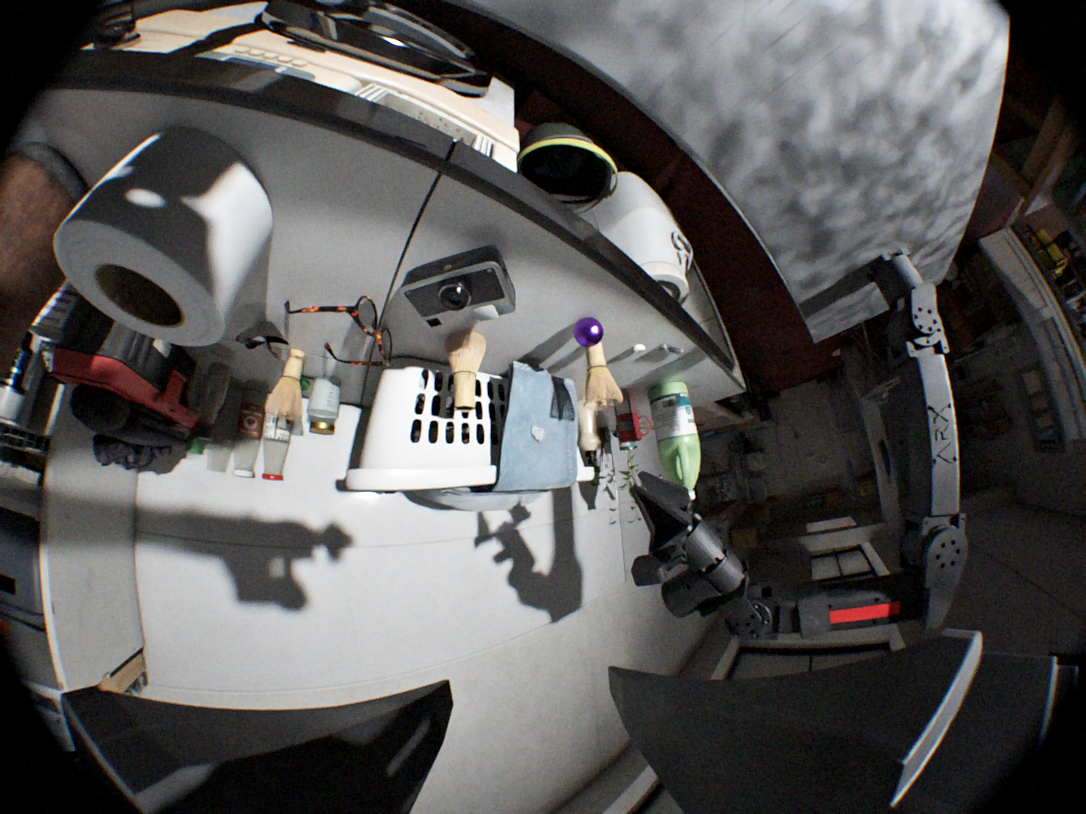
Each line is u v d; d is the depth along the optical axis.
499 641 0.618
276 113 0.067
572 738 0.588
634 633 1.071
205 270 0.081
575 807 0.381
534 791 0.396
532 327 0.377
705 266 1.414
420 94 0.188
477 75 0.249
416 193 0.164
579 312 0.351
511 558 0.748
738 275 1.472
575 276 0.284
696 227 1.136
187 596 0.182
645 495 0.297
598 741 0.635
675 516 0.266
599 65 0.079
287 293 0.221
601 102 0.597
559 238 0.232
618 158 0.808
